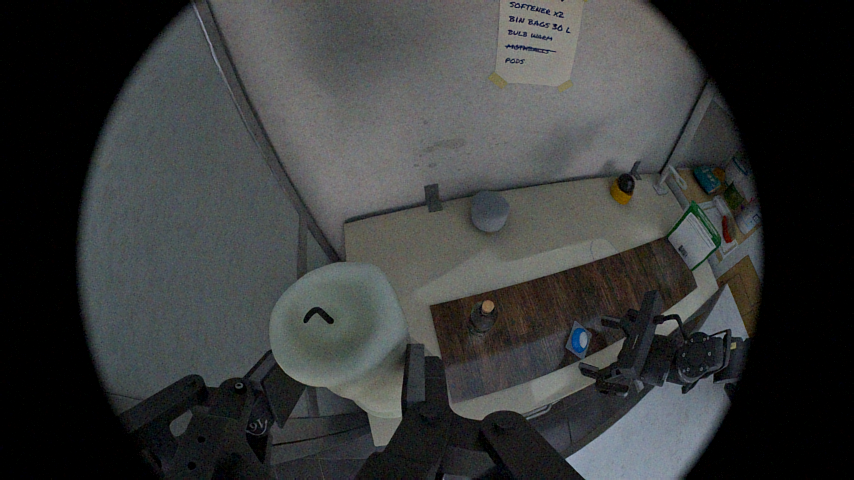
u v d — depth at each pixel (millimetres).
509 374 393
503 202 504
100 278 64
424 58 306
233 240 246
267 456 58
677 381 205
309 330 85
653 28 196
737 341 136
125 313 82
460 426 62
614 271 455
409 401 70
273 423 72
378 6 220
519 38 279
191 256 171
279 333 78
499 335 426
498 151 490
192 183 176
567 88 362
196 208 183
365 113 371
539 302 445
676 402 277
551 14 232
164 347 114
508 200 559
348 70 300
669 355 224
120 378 62
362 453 1007
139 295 100
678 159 487
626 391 259
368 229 551
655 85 319
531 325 428
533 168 545
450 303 460
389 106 369
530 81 352
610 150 514
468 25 262
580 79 343
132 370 74
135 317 91
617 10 191
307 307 89
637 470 233
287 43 233
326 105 341
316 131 376
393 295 85
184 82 136
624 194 508
